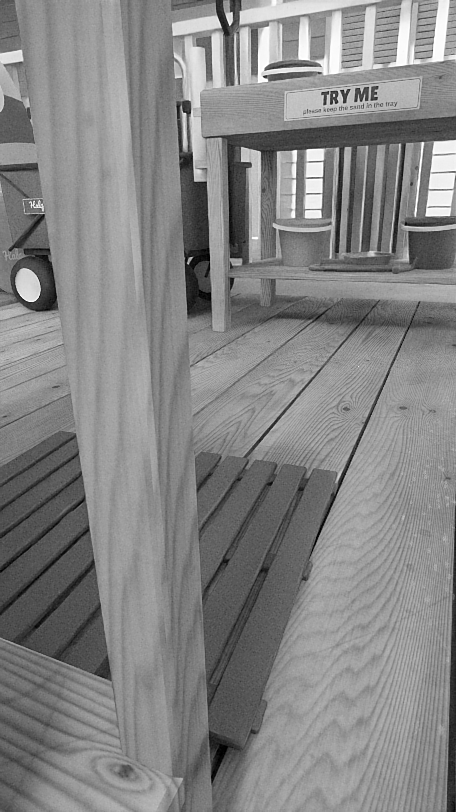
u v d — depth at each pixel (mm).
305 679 385
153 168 134
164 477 161
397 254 3205
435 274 1255
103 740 220
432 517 580
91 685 246
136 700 197
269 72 1390
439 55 1535
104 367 147
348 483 654
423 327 1463
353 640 419
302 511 571
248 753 334
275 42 1695
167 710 192
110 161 125
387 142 1492
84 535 538
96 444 159
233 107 1234
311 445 760
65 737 222
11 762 212
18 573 483
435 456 719
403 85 1084
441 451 733
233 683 367
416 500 614
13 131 1978
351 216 3162
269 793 311
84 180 129
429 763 326
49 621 426
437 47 1531
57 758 213
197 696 211
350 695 372
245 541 522
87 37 117
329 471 655
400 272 1307
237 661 384
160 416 154
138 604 177
